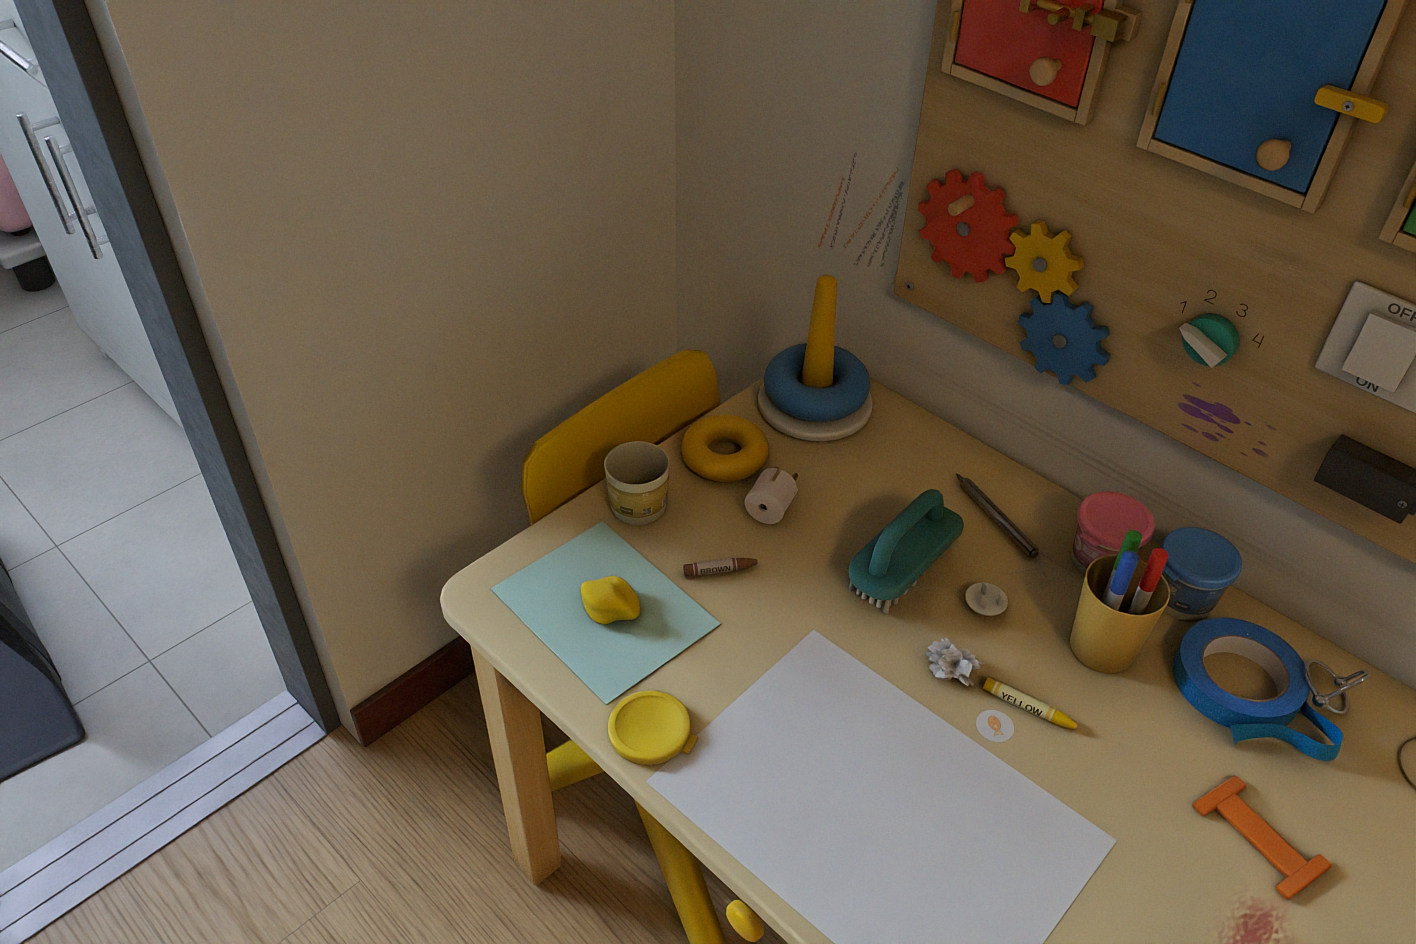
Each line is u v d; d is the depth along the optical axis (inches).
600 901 52.26
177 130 35.94
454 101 42.89
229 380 42.66
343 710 57.09
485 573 41.58
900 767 35.96
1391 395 33.96
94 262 66.31
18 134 64.37
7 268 83.53
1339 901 33.03
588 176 49.88
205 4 34.66
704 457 44.80
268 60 36.93
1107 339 40.39
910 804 35.01
